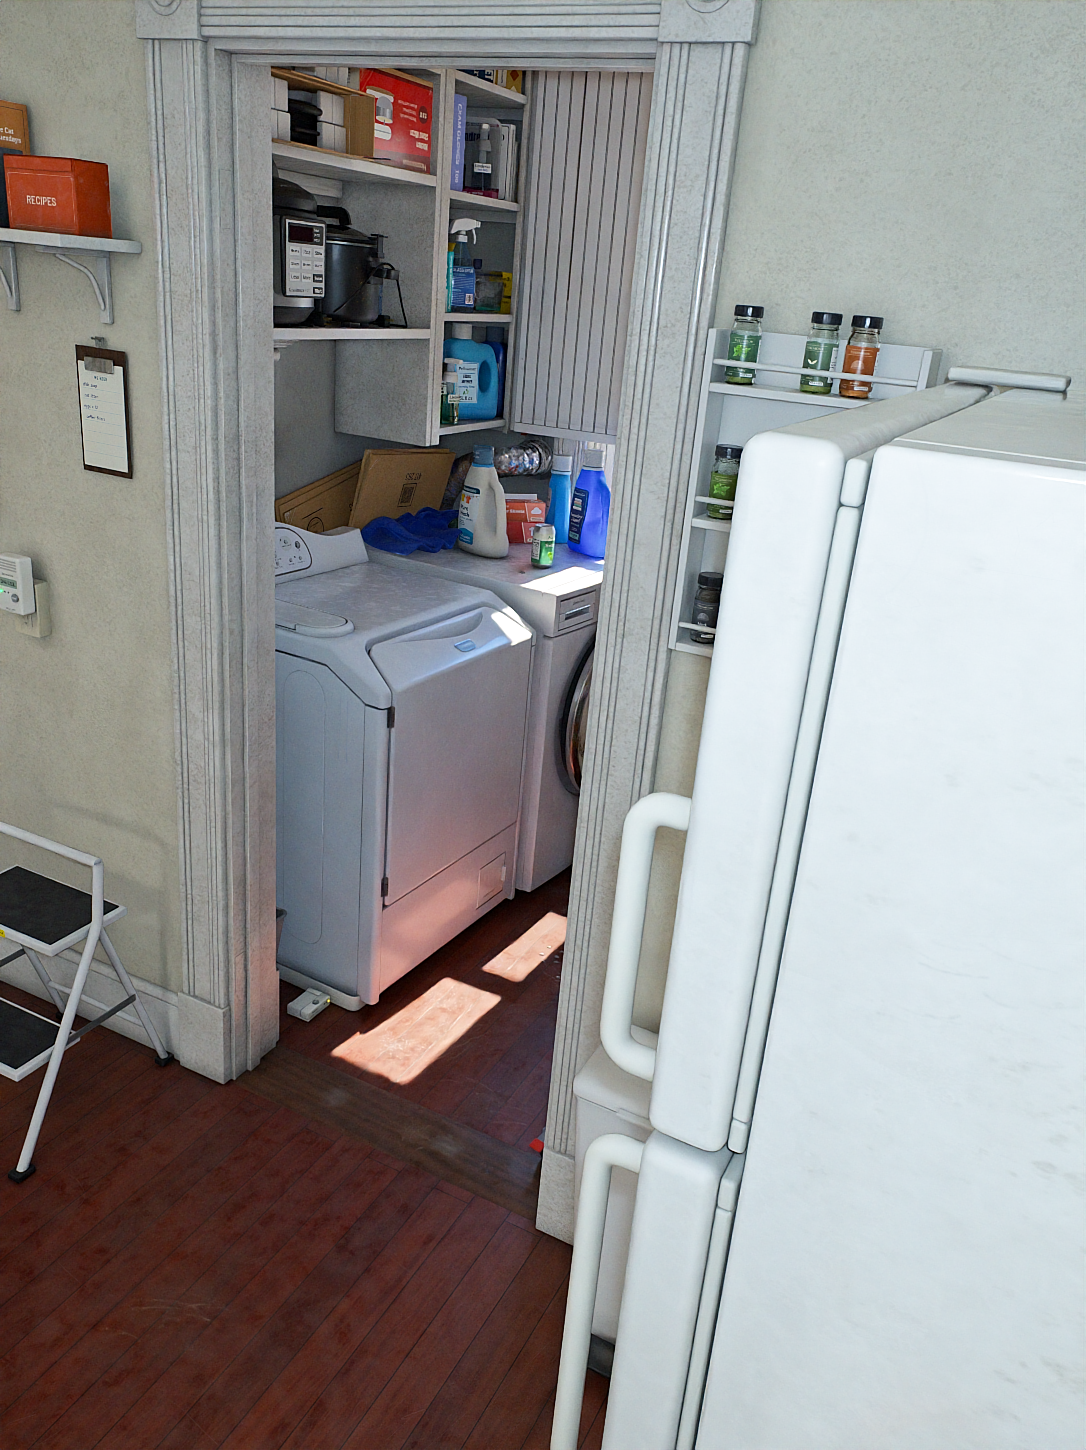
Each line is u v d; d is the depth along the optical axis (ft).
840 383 5.029
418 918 9.687
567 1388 3.154
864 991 2.298
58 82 6.662
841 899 2.263
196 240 6.470
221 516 7.051
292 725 8.960
